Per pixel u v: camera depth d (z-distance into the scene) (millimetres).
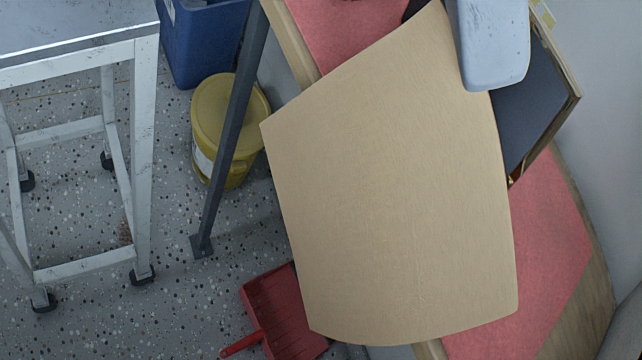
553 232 333
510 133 257
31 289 743
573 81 199
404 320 283
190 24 1193
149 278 968
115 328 896
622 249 283
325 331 385
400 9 509
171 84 1399
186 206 1149
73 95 1287
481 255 249
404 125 304
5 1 424
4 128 864
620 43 317
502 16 141
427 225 287
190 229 1109
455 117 268
